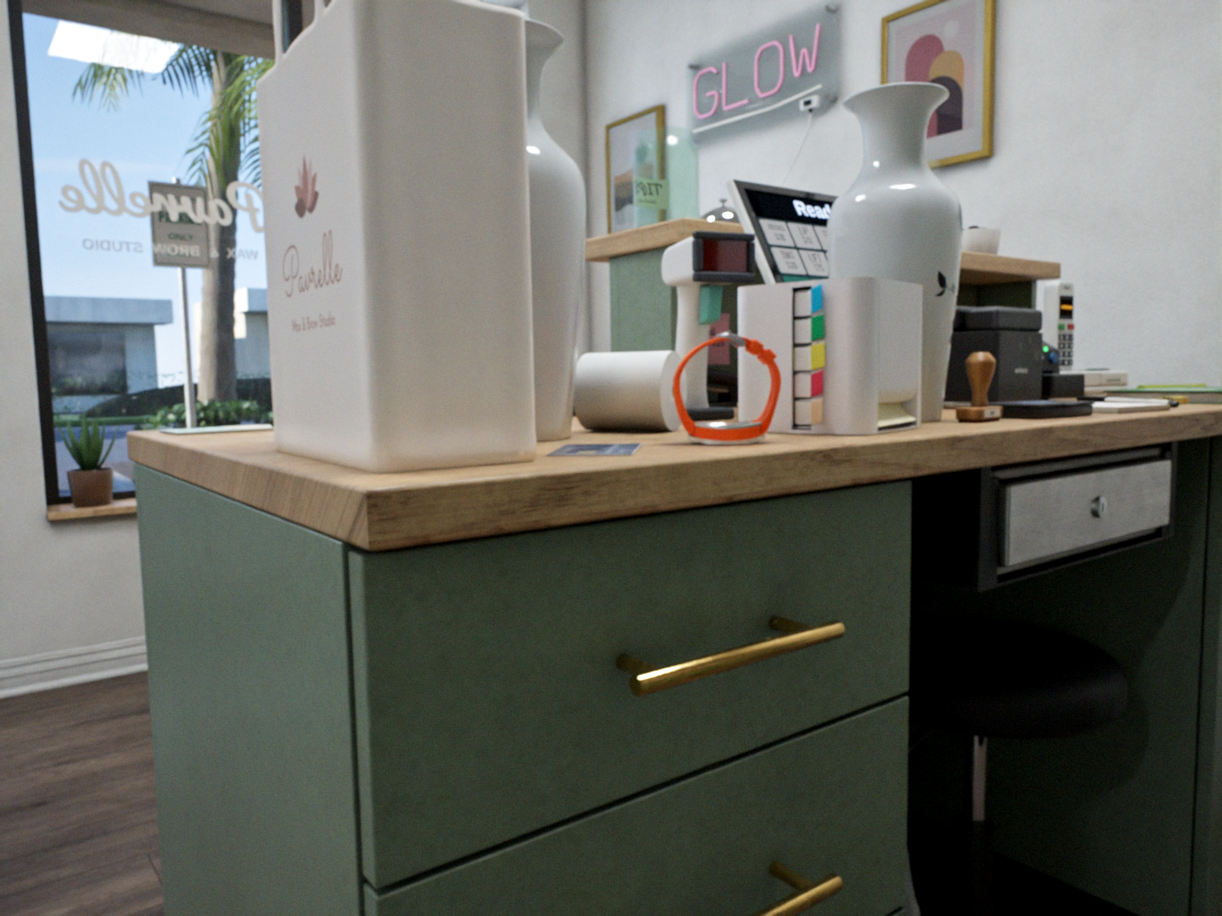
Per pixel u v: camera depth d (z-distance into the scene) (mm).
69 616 2440
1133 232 1860
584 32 3313
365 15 449
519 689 484
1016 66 2032
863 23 2347
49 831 1632
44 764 1920
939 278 812
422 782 452
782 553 603
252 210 2814
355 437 495
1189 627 1107
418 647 446
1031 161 2020
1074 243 1957
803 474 588
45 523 2392
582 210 681
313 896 517
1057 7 1951
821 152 2486
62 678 2427
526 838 496
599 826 523
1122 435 861
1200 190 1758
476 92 486
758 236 982
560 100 3272
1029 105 2014
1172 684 1127
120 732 2089
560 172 654
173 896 892
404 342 471
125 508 2478
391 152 460
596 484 487
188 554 723
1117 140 1872
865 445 626
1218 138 1727
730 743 585
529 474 462
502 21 491
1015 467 813
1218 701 1095
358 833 455
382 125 456
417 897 455
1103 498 878
